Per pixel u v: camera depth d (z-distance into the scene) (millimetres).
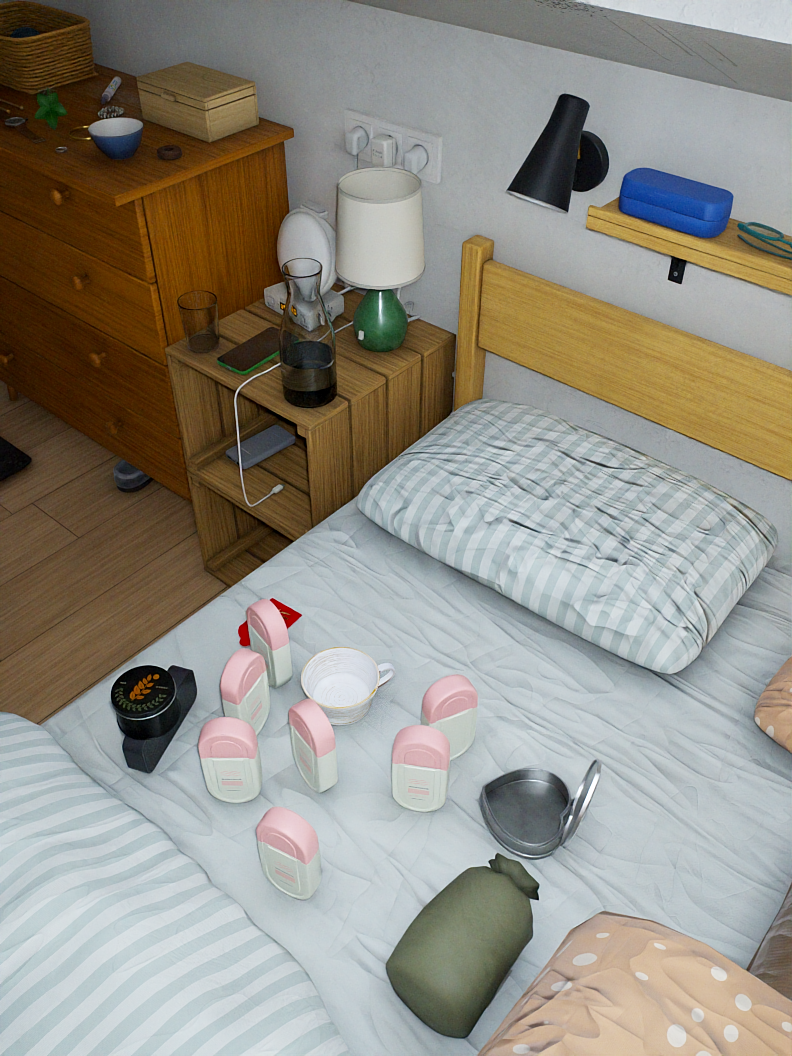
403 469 1535
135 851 1062
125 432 2215
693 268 1487
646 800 1199
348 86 1757
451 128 1654
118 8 2070
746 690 1326
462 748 1239
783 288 1272
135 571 2191
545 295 1636
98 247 1875
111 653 2010
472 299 1737
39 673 1971
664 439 1691
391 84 1690
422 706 1181
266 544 2239
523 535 1402
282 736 1272
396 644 1391
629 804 1195
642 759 1243
